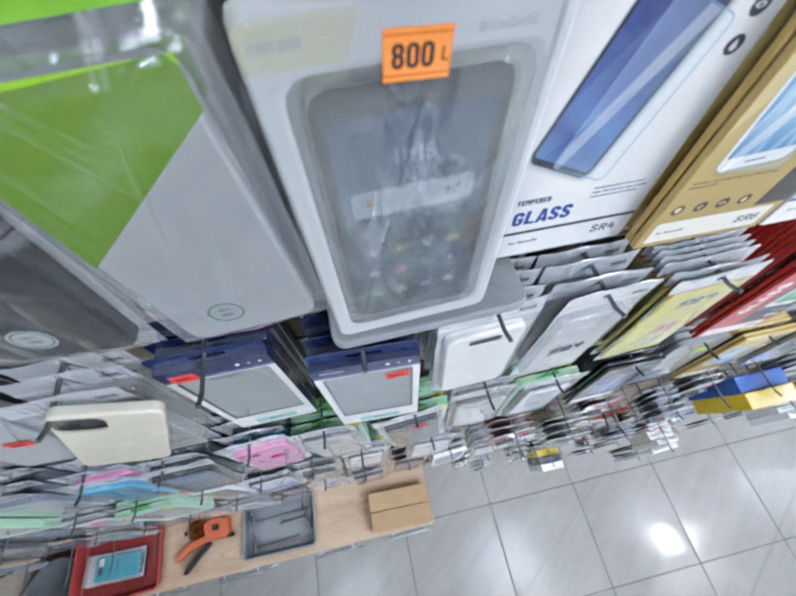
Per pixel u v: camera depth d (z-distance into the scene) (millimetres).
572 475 2047
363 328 255
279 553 1430
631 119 175
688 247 342
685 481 2024
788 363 877
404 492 1484
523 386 579
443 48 113
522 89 145
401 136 138
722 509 1958
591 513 1958
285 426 577
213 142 130
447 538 1914
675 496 1990
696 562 1850
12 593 1586
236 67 167
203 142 129
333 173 145
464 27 121
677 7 135
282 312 231
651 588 1803
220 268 185
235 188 148
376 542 1911
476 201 180
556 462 1537
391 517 1443
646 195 232
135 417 308
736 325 483
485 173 165
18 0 93
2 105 106
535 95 149
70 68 107
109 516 774
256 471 742
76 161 124
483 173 165
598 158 192
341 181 149
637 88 161
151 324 318
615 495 1997
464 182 167
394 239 188
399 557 1879
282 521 1509
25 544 817
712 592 1792
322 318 322
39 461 424
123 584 1416
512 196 179
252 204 157
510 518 1953
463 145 149
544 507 1975
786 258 374
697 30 145
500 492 2012
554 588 1808
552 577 1829
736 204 232
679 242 359
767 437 2127
